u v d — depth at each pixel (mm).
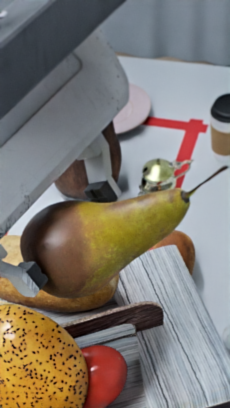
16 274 358
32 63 263
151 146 1094
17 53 255
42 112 351
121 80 385
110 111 383
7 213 341
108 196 399
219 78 1180
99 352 446
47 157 355
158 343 506
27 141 346
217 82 1174
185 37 1185
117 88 384
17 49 255
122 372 445
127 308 481
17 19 261
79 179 960
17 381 428
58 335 424
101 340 522
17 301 519
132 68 1234
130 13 1183
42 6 260
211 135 1017
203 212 988
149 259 561
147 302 485
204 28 1160
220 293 894
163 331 512
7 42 250
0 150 335
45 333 422
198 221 979
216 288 900
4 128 338
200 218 982
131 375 496
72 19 273
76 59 366
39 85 351
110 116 384
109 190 399
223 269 918
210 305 884
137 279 550
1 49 249
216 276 912
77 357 428
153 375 489
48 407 433
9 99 258
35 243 373
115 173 983
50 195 1055
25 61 260
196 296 532
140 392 485
